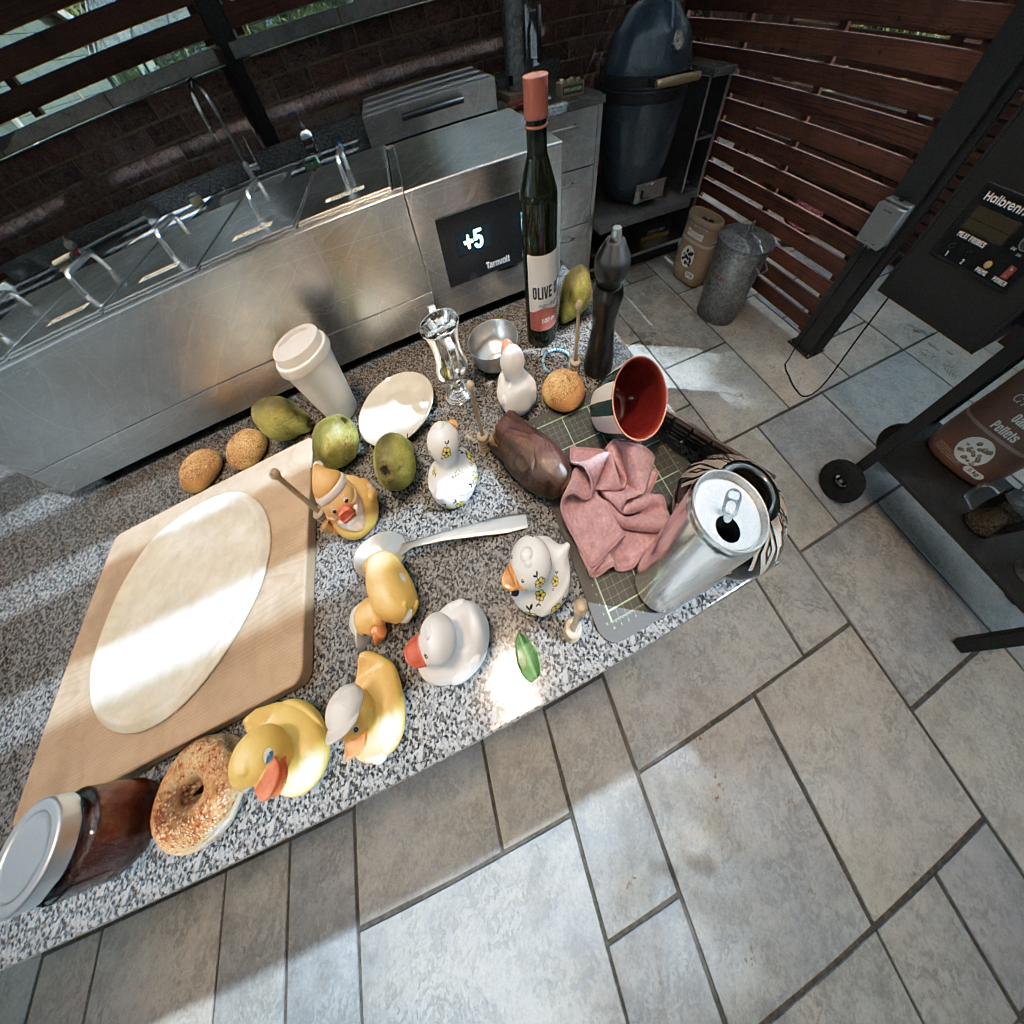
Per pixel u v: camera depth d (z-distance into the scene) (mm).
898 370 1560
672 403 1626
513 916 818
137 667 320
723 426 1520
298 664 307
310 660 321
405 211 424
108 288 398
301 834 956
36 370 360
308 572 363
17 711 332
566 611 322
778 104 1484
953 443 967
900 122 1094
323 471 321
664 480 377
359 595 356
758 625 1086
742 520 185
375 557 312
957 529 906
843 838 796
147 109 1263
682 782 911
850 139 1257
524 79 294
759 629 1079
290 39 1297
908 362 1580
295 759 247
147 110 1265
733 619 1107
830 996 667
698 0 1694
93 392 406
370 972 789
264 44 1274
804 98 1371
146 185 1416
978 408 901
